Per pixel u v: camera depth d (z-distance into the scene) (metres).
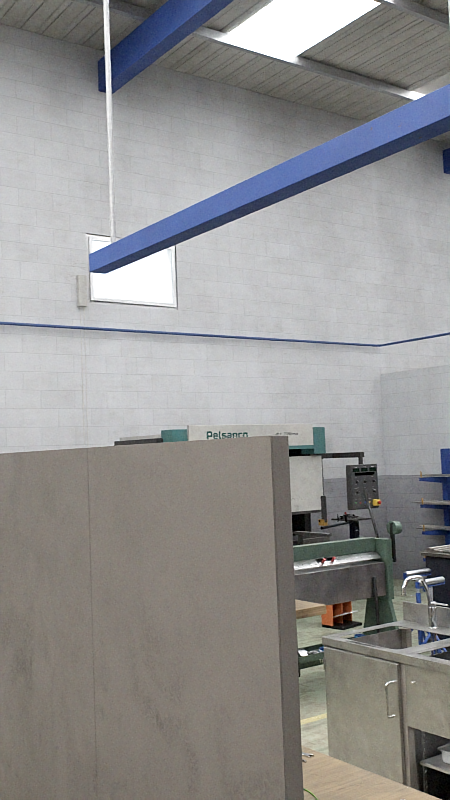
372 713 3.984
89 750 2.176
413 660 3.797
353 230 12.269
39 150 9.540
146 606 1.947
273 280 11.349
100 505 2.133
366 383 12.200
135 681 1.987
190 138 10.738
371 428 12.193
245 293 11.063
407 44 10.232
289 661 1.572
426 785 3.872
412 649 3.942
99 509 2.137
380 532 12.148
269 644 1.583
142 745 1.959
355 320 12.164
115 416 9.849
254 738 1.619
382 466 12.265
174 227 3.128
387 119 2.269
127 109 10.237
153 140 10.419
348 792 2.319
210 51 10.217
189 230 3.068
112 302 9.948
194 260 10.640
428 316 13.060
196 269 10.648
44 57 9.657
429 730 3.735
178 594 1.838
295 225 11.641
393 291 12.655
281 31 9.758
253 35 9.826
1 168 9.267
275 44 10.063
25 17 9.275
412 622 4.554
